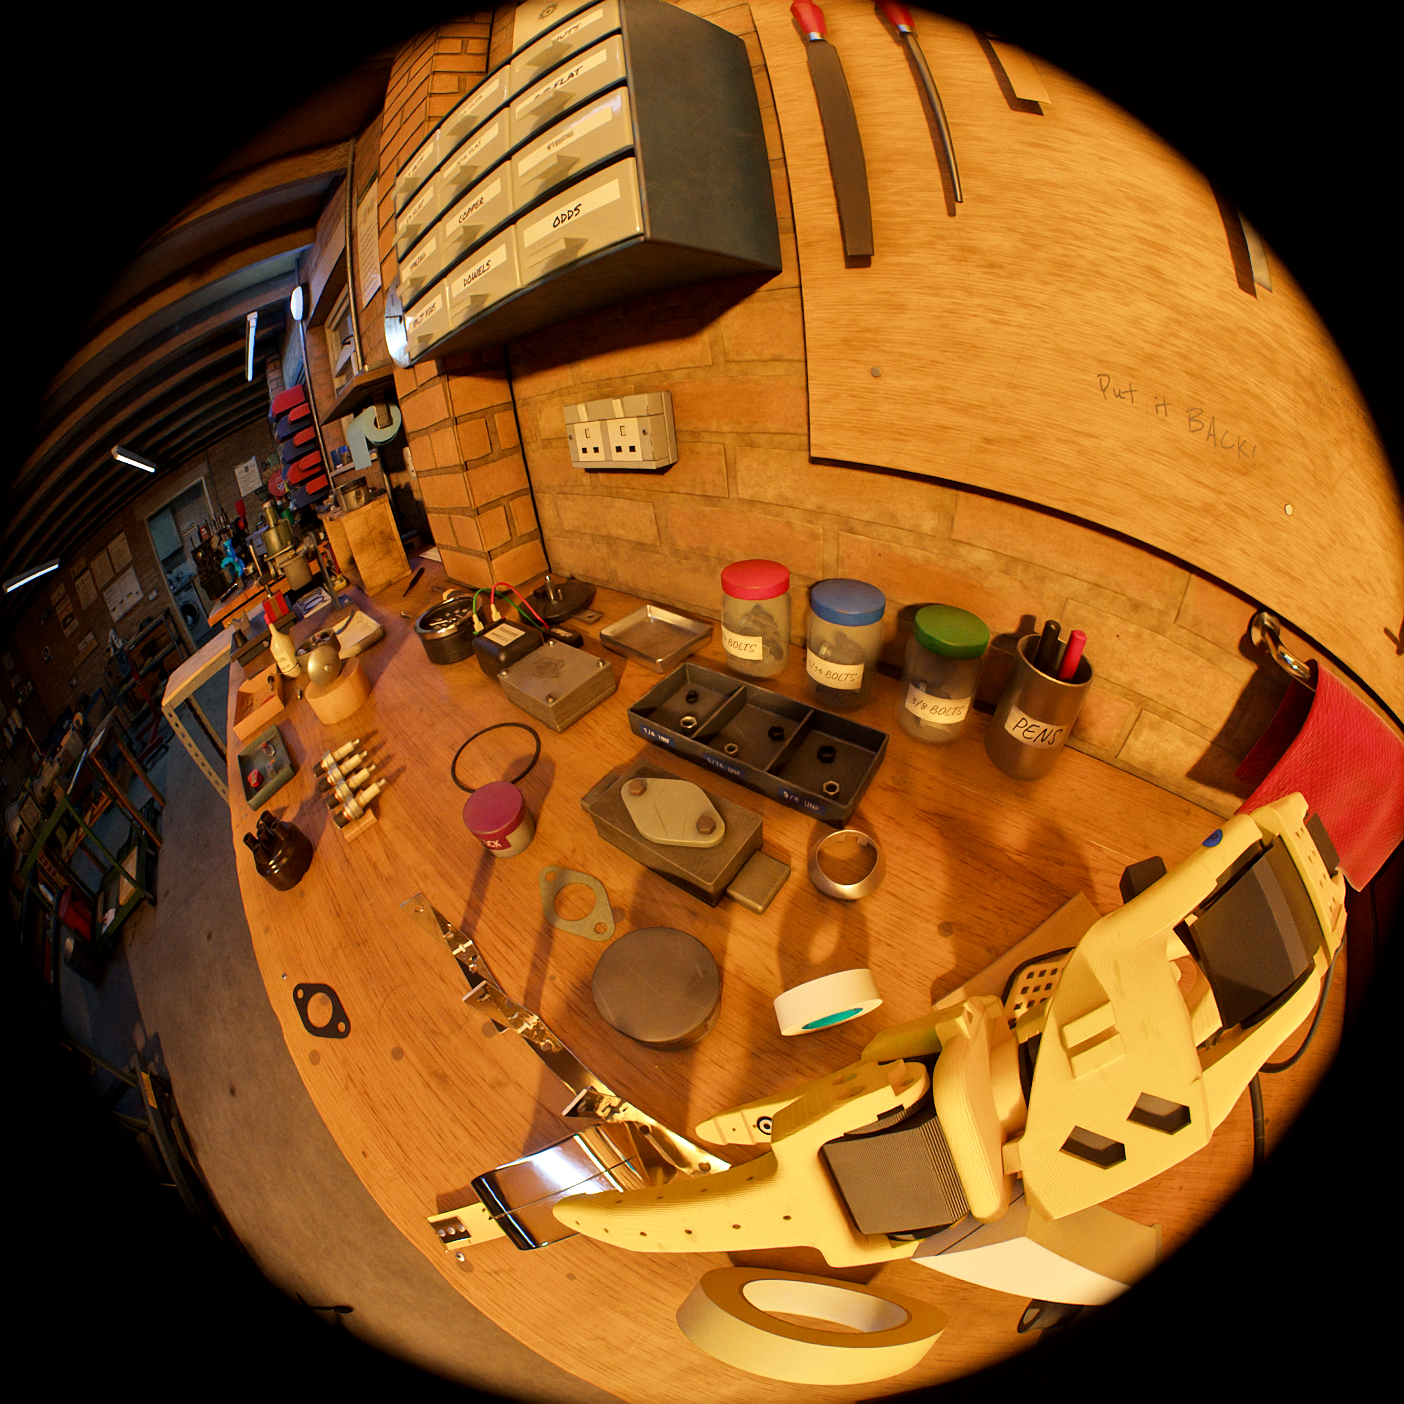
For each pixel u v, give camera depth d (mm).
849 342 280
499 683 530
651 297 372
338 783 375
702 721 443
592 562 698
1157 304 105
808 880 309
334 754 417
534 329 443
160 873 1141
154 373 639
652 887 316
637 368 443
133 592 2207
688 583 597
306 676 617
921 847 316
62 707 1354
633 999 211
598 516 628
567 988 257
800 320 314
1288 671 135
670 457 478
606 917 298
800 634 529
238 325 975
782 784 348
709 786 385
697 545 550
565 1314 69
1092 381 182
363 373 546
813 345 298
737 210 218
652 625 590
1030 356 202
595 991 214
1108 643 299
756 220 235
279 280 833
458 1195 132
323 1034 203
